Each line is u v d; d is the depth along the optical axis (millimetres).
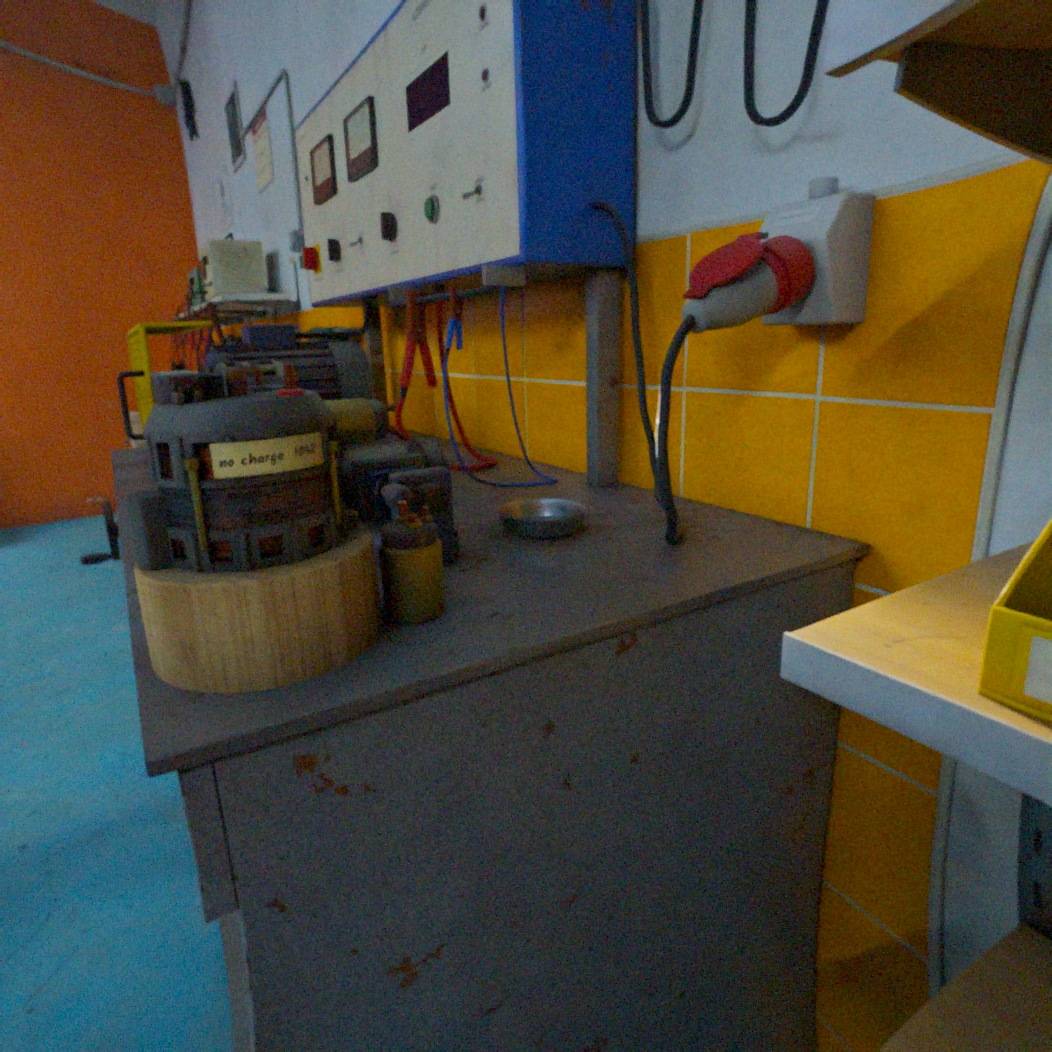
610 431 1011
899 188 640
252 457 434
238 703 435
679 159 874
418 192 1091
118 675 2318
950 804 698
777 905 788
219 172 3537
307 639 459
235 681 447
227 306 2721
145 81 4290
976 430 615
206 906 421
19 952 1314
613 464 1027
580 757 567
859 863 799
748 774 700
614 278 959
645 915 658
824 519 769
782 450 802
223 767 409
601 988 646
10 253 4115
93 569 3467
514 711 520
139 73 4272
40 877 1461
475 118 907
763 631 664
